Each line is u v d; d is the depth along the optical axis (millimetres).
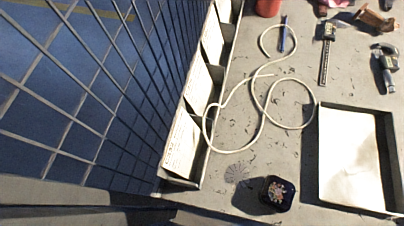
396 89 550
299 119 521
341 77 566
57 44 1800
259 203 449
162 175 357
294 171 473
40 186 280
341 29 631
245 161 484
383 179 462
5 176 232
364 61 585
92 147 1445
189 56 1730
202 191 460
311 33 627
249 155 489
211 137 461
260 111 531
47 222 290
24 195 259
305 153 489
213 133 493
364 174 467
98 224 421
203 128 425
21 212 277
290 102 540
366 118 518
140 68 1692
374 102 536
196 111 449
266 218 437
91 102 1579
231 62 591
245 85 561
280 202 410
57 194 312
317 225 431
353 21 643
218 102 488
